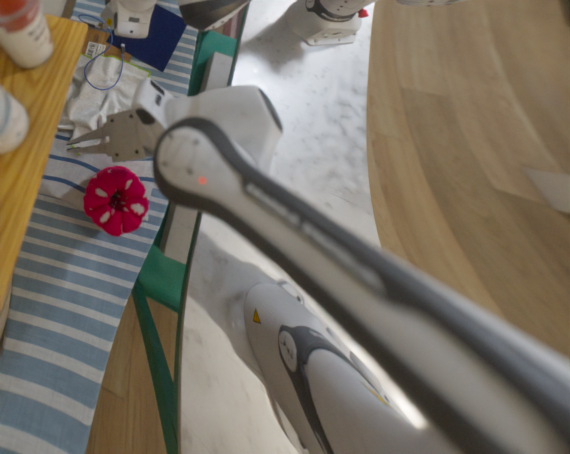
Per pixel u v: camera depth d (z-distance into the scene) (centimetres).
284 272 26.8
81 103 81.0
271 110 40.7
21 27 34.5
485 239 163.7
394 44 194.9
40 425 65.7
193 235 84.0
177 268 134.3
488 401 23.3
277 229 27.6
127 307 142.0
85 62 88.2
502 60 193.4
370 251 25.4
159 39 92.5
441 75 189.1
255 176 30.2
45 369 67.0
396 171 169.4
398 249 158.3
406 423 56.2
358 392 59.5
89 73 84.5
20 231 39.3
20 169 41.8
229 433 72.2
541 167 175.8
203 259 79.2
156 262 134.6
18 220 39.7
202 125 35.3
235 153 32.3
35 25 36.6
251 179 30.1
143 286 131.6
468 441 23.3
